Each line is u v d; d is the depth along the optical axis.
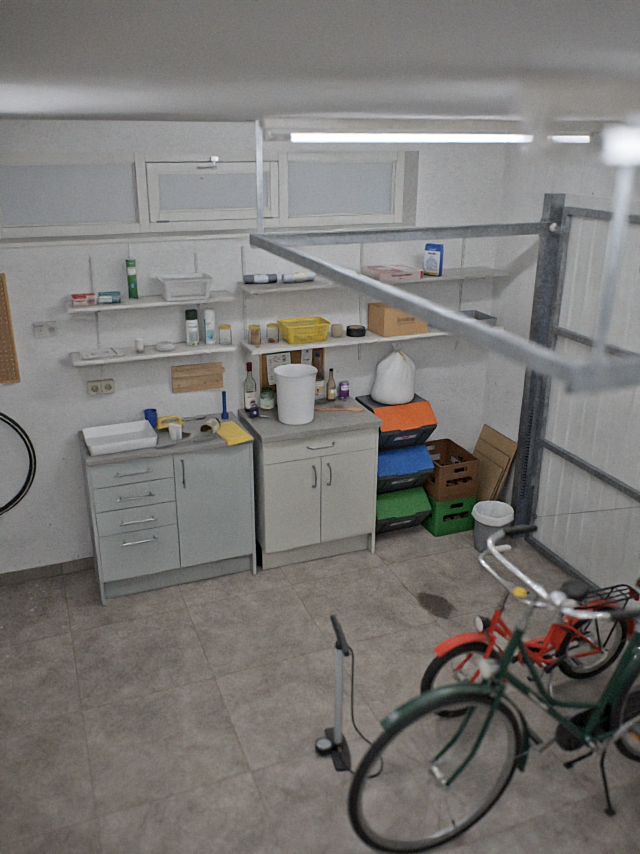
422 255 4.665
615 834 2.836
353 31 0.470
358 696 3.526
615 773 3.108
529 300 4.597
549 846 2.787
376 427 4.421
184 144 3.929
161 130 3.864
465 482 4.904
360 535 4.726
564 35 0.484
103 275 4.001
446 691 2.536
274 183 4.349
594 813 2.924
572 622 3.450
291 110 2.032
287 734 3.301
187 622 4.054
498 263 4.846
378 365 4.664
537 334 4.415
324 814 2.914
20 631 3.974
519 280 4.664
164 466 4.036
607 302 1.517
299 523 4.447
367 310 4.653
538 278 4.319
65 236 4.021
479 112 2.126
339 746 3.184
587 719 2.928
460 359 5.035
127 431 4.195
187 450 4.027
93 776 3.081
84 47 0.565
